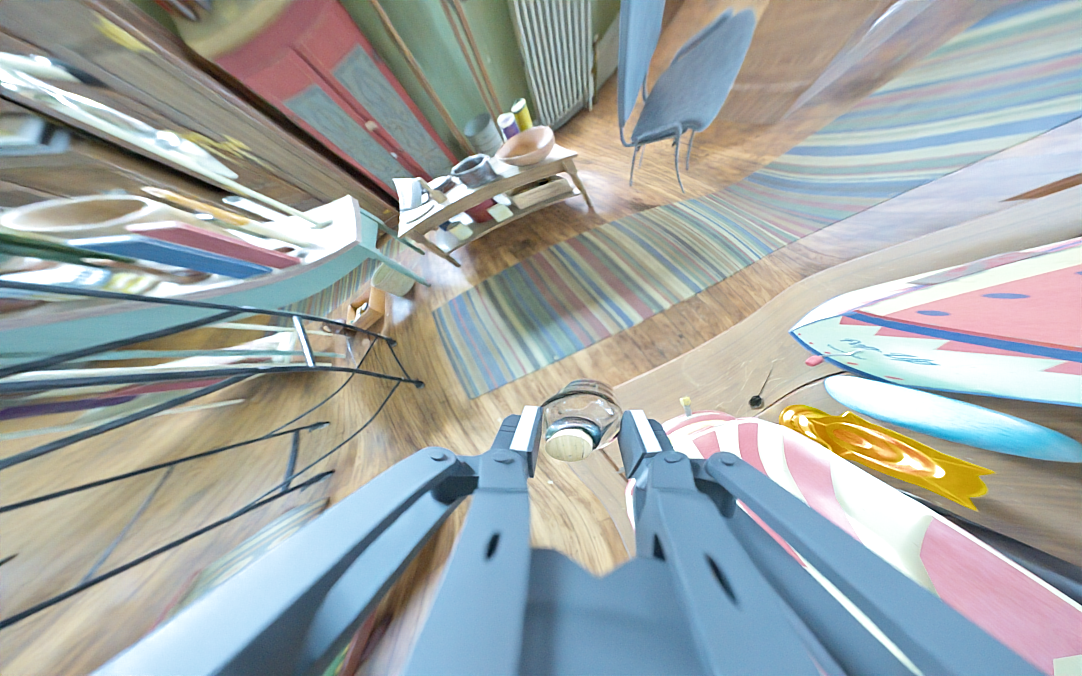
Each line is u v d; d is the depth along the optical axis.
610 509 0.311
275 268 0.987
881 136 1.221
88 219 1.028
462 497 0.058
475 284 1.542
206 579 1.129
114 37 1.563
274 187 1.879
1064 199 0.342
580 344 1.235
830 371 0.303
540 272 1.440
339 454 1.392
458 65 1.977
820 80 1.393
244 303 1.094
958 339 0.215
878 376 0.280
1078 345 0.198
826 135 1.313
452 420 1.262
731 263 1.176
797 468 0.137
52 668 1.317
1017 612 0.124
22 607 1.476
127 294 0.762
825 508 0.125
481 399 1.264
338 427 1.492
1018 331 0.203
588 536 0.865
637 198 1.511
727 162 1.467
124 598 1.363
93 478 1.778
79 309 1.005
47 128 1.777
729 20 1.126
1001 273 0.219
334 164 1.932
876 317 0.222
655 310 1.202
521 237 1.596
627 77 1.001
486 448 1.158
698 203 1.377
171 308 1.073
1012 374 0.226
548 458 1.071
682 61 1.174
